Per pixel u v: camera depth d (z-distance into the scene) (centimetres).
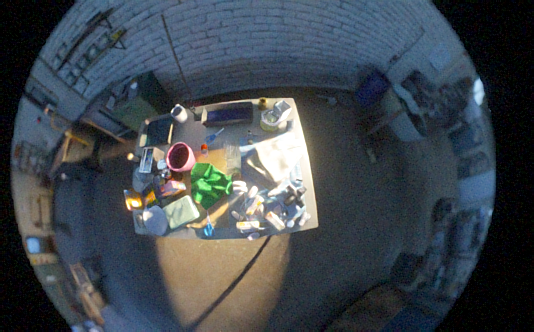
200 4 47.8
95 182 134.4
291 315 100.3
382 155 149.2
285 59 122.7
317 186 139.1
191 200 63.8
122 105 82.1
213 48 96.5
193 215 60.3
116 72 71.1
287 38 94.6
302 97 166.0
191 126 77.0
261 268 118.9
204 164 70.4
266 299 108.5
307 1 50.0
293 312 101.7
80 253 91.5
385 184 139.2
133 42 54.1
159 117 76.4
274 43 100.5
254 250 123.8
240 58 115.9
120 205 129.1
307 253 122.3
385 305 50.6
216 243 124.8
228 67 125.6
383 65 104.7
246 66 128.3
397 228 122.6
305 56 117.5
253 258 121.7
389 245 117.2
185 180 69.0
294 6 57.4
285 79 155.9
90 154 111.9
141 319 77.9
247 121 74.5
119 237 117.8
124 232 120.6
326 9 54.3
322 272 115.7
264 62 125.4
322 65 130.3
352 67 125.8
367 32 64.2
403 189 136.8
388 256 112.7
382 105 106.2
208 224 63.6
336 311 96.5
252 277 116.1
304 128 154.6
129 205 53.6
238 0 51.5
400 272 83.1
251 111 77.7
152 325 77.8
